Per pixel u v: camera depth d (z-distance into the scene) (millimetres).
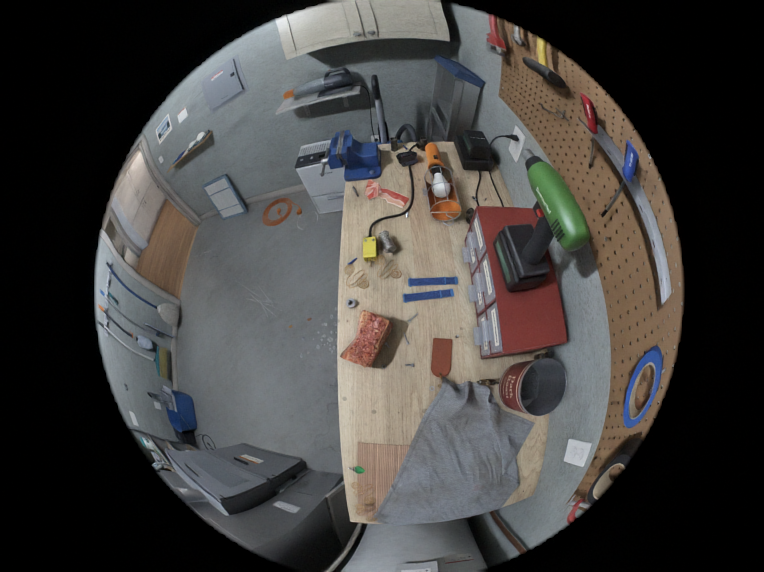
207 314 1667
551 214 259
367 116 1302
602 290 319
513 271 403
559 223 246
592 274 351
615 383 223
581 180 304
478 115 797
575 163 303
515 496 399
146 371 997
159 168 1007
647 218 115
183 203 1666
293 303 1623
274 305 1632
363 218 719
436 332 592
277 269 1725
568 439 353
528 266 377
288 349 1520
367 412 542
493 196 711
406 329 601
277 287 1676
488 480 442
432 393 544
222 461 797
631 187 131
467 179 742
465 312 601
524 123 444
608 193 229
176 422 1161
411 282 635
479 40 348
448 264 647
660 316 98
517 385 421
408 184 750
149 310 1232
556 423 436
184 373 1505
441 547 361
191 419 1280
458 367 558
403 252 669
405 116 1312
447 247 663
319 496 846
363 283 650
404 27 422
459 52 630
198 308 1697
